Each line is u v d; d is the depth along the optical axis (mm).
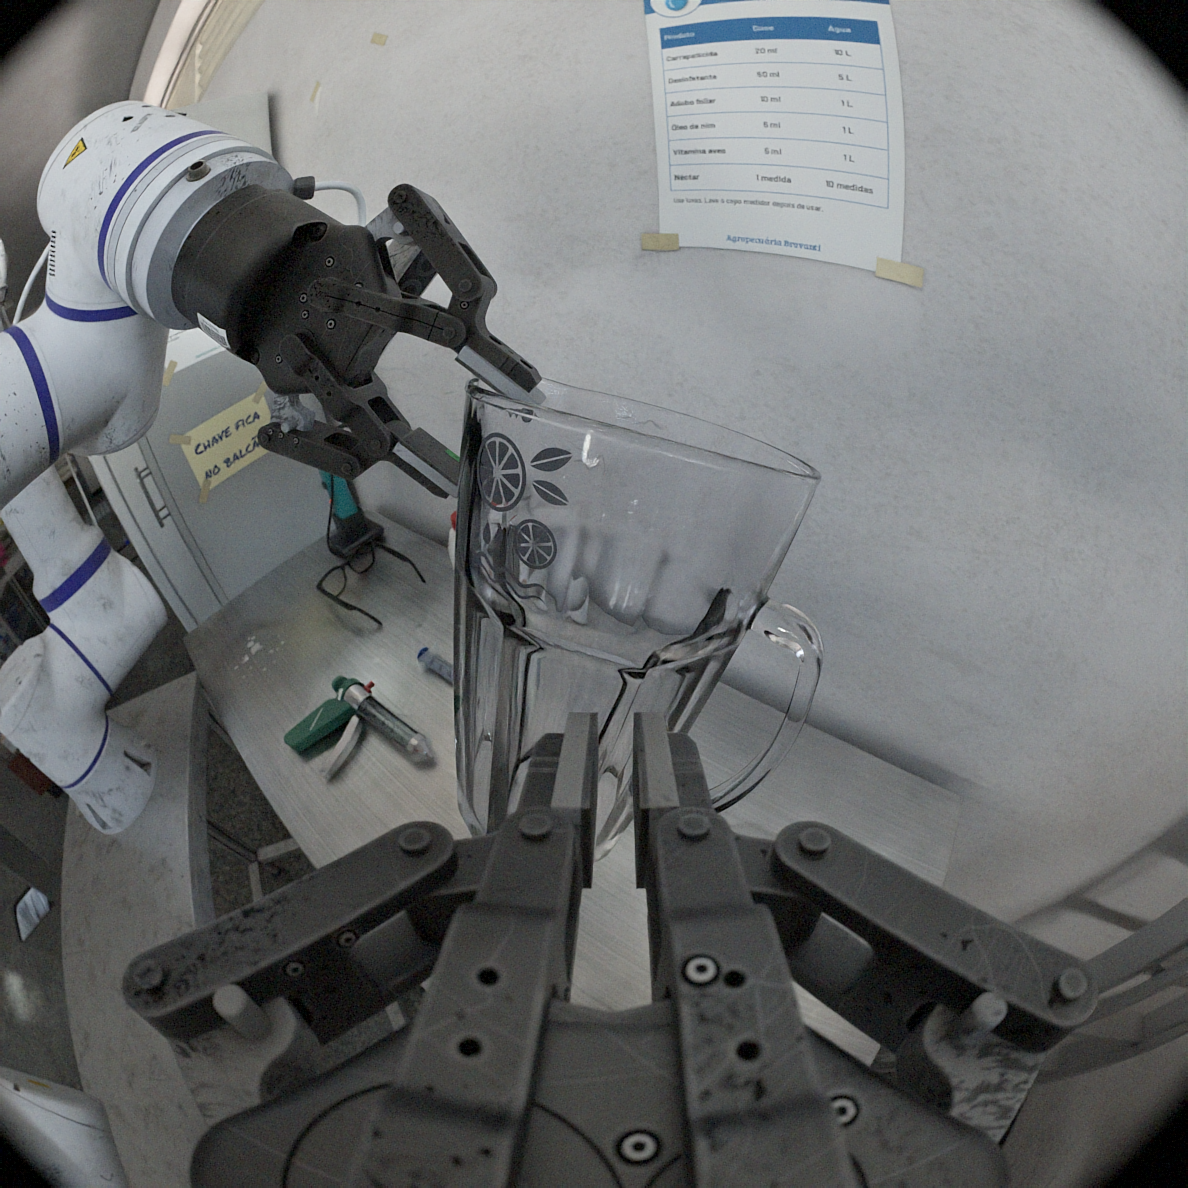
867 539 393
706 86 214
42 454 134
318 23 253
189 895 389
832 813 444
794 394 362
